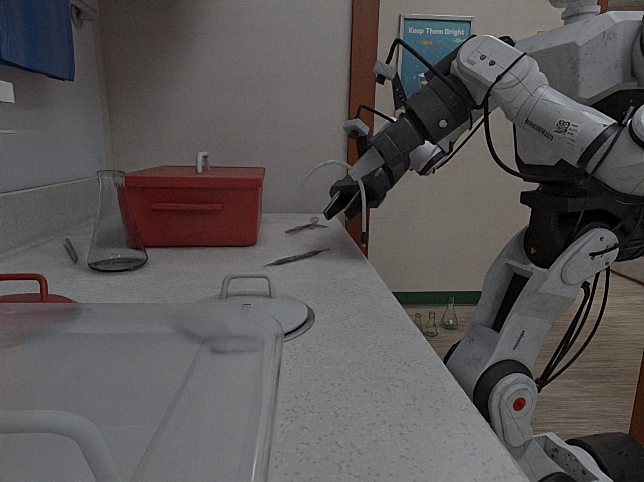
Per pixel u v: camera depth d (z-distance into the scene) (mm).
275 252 786
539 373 2174
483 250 3003
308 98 1232
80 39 1019
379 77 702
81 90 1020
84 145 1033
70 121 967
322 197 1296
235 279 627
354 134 817
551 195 898
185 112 1213
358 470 266
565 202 865
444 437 298
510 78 618
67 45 833
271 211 1292
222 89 1208
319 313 508
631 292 3436
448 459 277
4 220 725
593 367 2250
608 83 746
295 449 283
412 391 352
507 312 977
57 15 791
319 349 419
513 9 2679
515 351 919
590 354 2390
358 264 718
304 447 285
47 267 669
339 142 1265
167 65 1183
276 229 994
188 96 1204
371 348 423
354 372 378
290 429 302
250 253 775
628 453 1112
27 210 788
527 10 2688
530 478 1012
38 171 841
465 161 2857
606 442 1133
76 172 993
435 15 2636
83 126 1029
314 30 1195
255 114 1229
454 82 680
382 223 2901
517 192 2933
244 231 810
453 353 997
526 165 929
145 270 662
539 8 2691
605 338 2595
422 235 2942
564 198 866
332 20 1194
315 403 333
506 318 906
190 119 1218
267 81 1213
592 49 750
